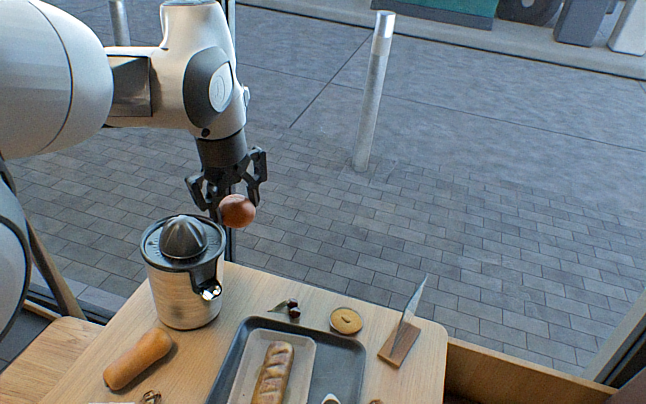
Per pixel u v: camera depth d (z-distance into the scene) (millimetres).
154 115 534
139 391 827
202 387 845
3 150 281
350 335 973
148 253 855
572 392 1095
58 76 290
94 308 1753
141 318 956
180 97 514
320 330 976
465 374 1177
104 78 338
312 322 991
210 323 963
